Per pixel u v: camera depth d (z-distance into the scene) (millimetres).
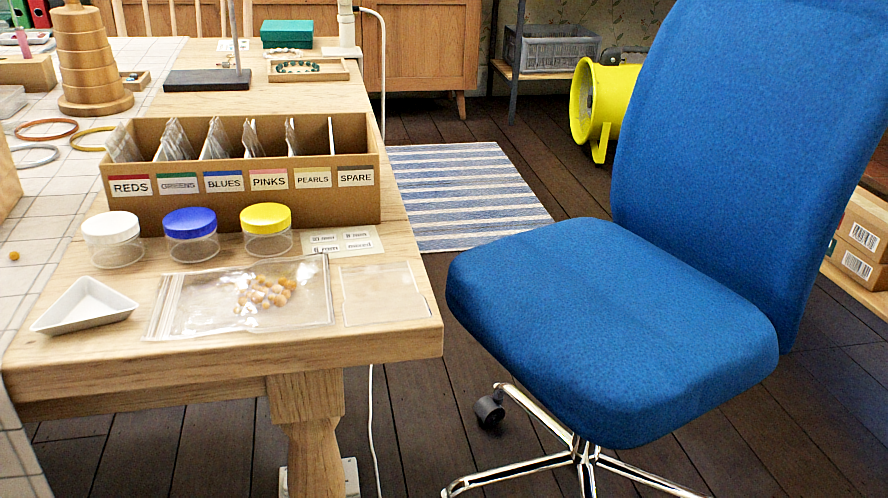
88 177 674
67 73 810
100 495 1214
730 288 1029
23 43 886
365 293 513
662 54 1036
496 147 2803
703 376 816
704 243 1022
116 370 442
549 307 893
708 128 967
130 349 444
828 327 1762
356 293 513
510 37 3136
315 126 670
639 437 791
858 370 1611
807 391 1537
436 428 1391
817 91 846
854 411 1484
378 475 1272
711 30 973
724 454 1358
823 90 841
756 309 931
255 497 1223
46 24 2615
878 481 1312
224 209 575
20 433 445
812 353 1662
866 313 1826
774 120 886
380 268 546
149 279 519
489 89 3372
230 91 946
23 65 882
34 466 463
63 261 537
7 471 462
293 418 597
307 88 973
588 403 786
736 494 1270
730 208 957
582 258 1019
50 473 1252
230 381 570
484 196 2377
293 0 2628
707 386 825
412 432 1378
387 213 633
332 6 2676
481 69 3370
